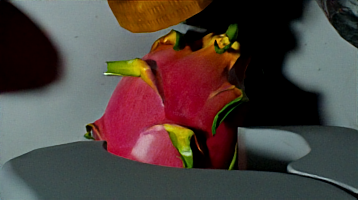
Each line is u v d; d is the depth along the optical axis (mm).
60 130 366
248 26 333
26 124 361
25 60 333
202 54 306
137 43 333
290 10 329
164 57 307
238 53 308
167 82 295
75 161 135
